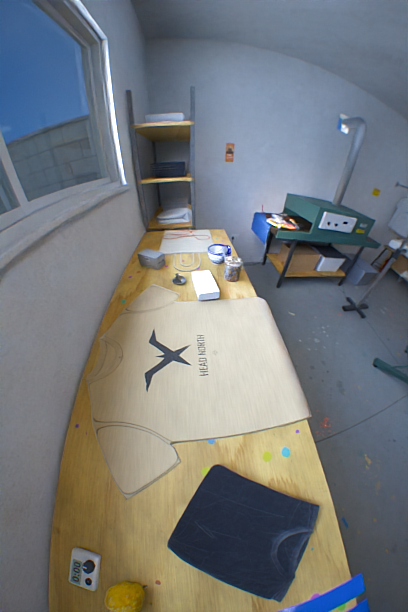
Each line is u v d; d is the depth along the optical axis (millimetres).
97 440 312
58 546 120
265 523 196
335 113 1147
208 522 203
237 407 396
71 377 399
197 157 1543
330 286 2292
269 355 506
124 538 169
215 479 260
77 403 369
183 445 329
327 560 122
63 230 392
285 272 2003
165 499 240
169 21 470
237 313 640
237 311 648
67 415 345
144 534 181
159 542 173
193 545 167
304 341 1574
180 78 946
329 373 1308
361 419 977
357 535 408
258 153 1544
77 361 439
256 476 278
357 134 1090
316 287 2252
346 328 1693
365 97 937
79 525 166
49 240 341
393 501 485
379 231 2351
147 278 796
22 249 244
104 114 538
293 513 202
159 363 481
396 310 1942
